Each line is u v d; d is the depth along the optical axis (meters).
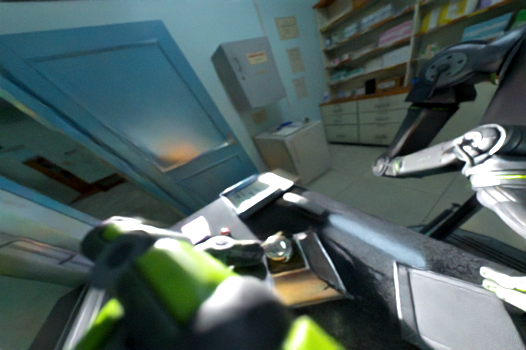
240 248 0.074
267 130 1.841
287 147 1.374
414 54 1.419
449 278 0.212
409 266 0.236
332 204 0.404
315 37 1.793
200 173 1.484
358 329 0.201
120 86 0.987
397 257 0.258
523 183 0.153
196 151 1.386
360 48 1.733
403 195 1.267
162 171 1.290
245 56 1.211
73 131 0.966
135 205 2.820
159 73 1.063
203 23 1.200
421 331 0.179
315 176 1.779
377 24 1.393
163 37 1.008
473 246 0.682
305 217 0.393
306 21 1.662
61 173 5.319
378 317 0.205
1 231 0.313
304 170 1.624
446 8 1.152
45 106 0.880
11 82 0.793
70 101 0.899
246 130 1.728
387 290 0.226
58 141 3.777
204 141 1.391
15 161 4.167
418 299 0.201
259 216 0.447
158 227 1.946
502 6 1.051
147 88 1.059
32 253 0.331
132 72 0.993
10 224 0.316
